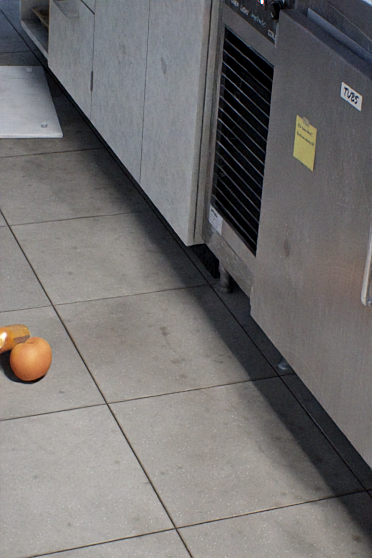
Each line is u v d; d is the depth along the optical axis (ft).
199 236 10.507
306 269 8.489
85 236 11.201
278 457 8.718
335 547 7.982
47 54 13.923
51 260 10.798
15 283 10.435
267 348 9.873
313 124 8.206
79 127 13.187
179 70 10.287
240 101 9.946
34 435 8.735
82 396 9.161
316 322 8.428
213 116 10.037
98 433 8.804
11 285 10.403
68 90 13.111
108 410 9.040
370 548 7.997
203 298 10.442
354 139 7.739
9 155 12.499
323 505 8.319
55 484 8.309
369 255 7.418
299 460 8.706
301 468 8.633
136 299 10.354
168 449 8.708
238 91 10.013
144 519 8.079
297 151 8.441
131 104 11.405
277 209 8.808
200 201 10.378
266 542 7.977
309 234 8.402
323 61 8.005
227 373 9.540
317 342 8.442
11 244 10.985
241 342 9.917
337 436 8.969
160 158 10.866
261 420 9.067
